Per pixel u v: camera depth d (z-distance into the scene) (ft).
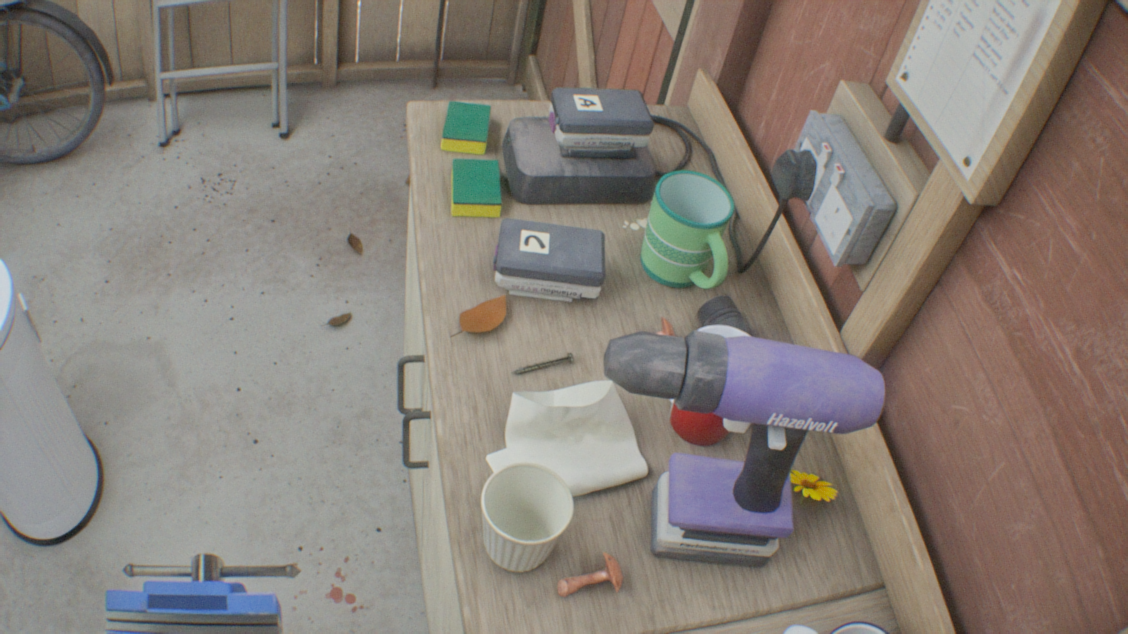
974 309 2.353
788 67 3.392
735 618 2.399
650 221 3.073
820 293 3.286
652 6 4.974
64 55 7.051
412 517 5.536
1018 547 2.129
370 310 6.582
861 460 2.691
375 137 7.923
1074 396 1.924
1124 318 1.728
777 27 3.444
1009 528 2.177
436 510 3.321
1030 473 2.104
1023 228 2.107
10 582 4.383
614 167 3.332
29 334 3.959
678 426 2.747
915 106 2.368
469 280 3.045
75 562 4.668
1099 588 1.767
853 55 2.900
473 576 2.337
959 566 2.406
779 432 1.993
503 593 2.321
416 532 5.005
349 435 5.838
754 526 2.325
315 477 5.569
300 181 7.363
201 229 6.783
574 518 2.520
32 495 4.267
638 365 1.877
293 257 6.778
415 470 4.573
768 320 3.194
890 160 2.537
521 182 3.279
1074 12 1.636
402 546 5.384
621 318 3.063
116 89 7.508
